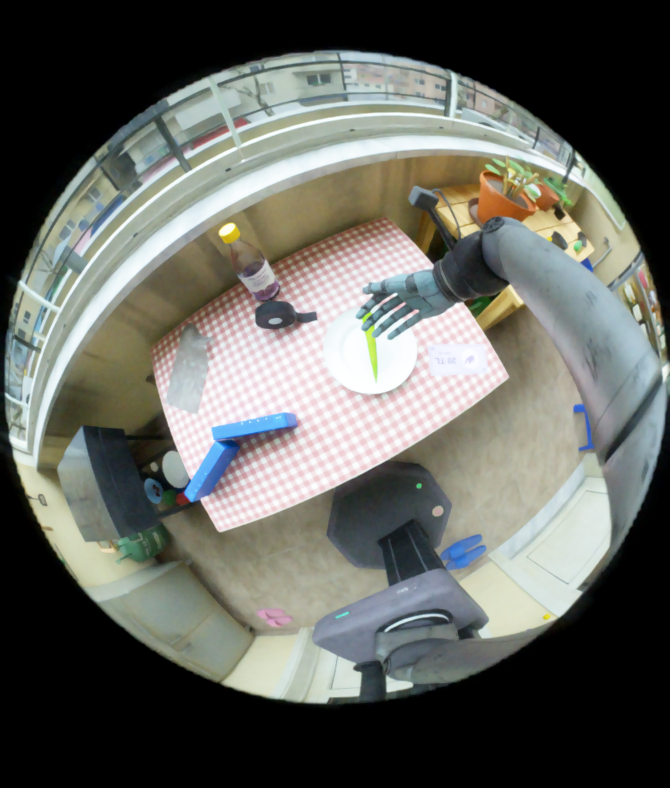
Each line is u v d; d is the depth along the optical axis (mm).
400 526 876
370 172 437
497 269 201
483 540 1024
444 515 867
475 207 512
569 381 1135
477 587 769
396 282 315
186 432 522
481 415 1171
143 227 350
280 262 583
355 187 474
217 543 1143
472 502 1086
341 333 520
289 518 1155
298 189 418
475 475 1114
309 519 1147
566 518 824
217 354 550
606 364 56
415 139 369
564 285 91
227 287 605
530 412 1140
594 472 855
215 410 525
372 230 582
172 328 608
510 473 1089
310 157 363
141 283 402
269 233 508
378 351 515
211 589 1065
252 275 442
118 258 350
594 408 66
